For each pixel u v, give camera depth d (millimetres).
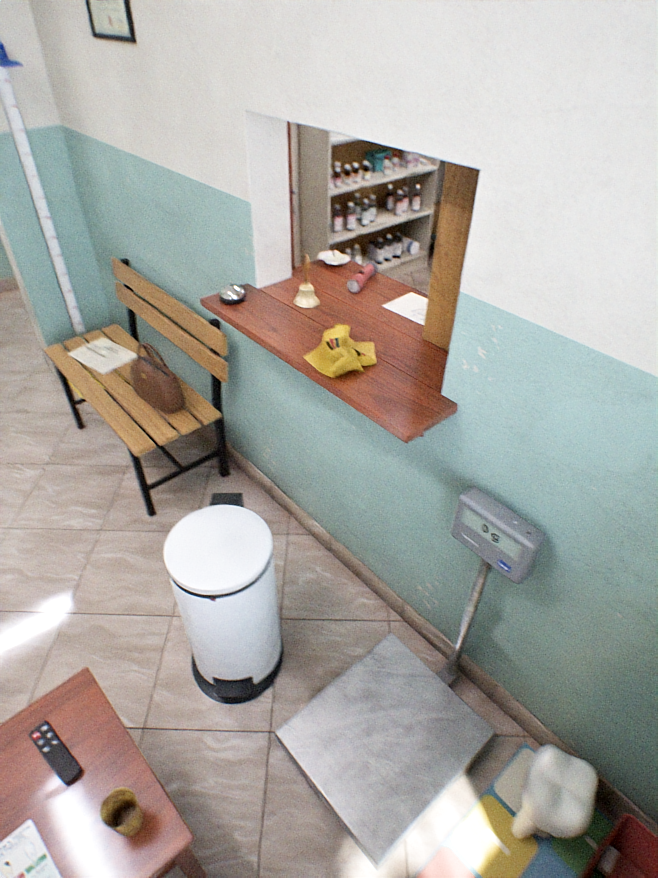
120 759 1247
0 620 2002
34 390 3122
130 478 2583
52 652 1911
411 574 1870
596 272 955
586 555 1245
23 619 2007
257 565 1488
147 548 2269
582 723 1509
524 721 1703
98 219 2711
